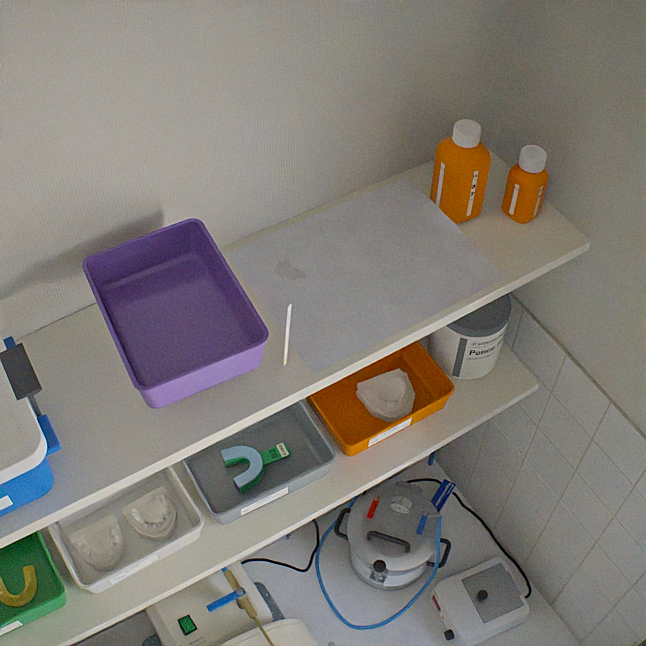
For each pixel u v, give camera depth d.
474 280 1.005
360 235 1.050
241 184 0.980
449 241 1.046
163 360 0.856
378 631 1.643
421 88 1.033
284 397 0.896
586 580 1.490
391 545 1.605
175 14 0.761
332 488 1.193
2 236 0.828
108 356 0.927
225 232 1.023
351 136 1.026
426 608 1.675
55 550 1.118
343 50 0.915
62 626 1.046
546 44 1.013
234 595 1.336
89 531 1.120
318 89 0.938
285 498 1.182
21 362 0.799
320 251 1.032
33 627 1.042
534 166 1.000
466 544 1.769
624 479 1.253
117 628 1.632
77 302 0.960
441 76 1.037
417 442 1.243
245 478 1.171
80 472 0.833
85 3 0.696
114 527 1.114
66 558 1.057
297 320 0.963
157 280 0.926
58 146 0.793
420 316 0.968
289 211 1.062
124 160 0.855
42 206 0.833
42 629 1.041
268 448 1.229
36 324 0.945
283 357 0.930
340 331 0.953
